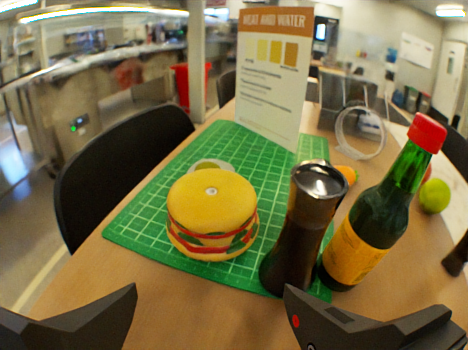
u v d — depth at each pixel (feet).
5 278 2.606
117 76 6.635
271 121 1.634
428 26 10.280
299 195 0.501
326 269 0.716
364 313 0.651
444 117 11.383
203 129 1.860
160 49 7.032
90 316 0.215
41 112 4.289
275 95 1.509
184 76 8.150
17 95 4.267
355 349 0.181
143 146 1.731
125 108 9.994
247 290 0.749
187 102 8.830
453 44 8.629
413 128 0.428
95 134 6.528
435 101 12.580
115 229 0.941
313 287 0.752
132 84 7.492
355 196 1.206
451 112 10.414
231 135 1.756
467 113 4.565
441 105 11.718
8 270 2.766
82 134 5.987
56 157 5.626
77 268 0.758
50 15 4.170
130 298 0.321
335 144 1.751
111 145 1.417
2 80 3.118
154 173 1.323
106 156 1.379
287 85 1.392
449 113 10.684
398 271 0.782
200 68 7.023
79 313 0.215
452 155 2.239
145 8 7.371
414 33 11.277
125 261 0.821
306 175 0.550
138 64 7.441
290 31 1.193
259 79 1.571
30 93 4.038
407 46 12.160
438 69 11.760
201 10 5.844
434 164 1.613
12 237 3.420
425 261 0.802
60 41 16.035
